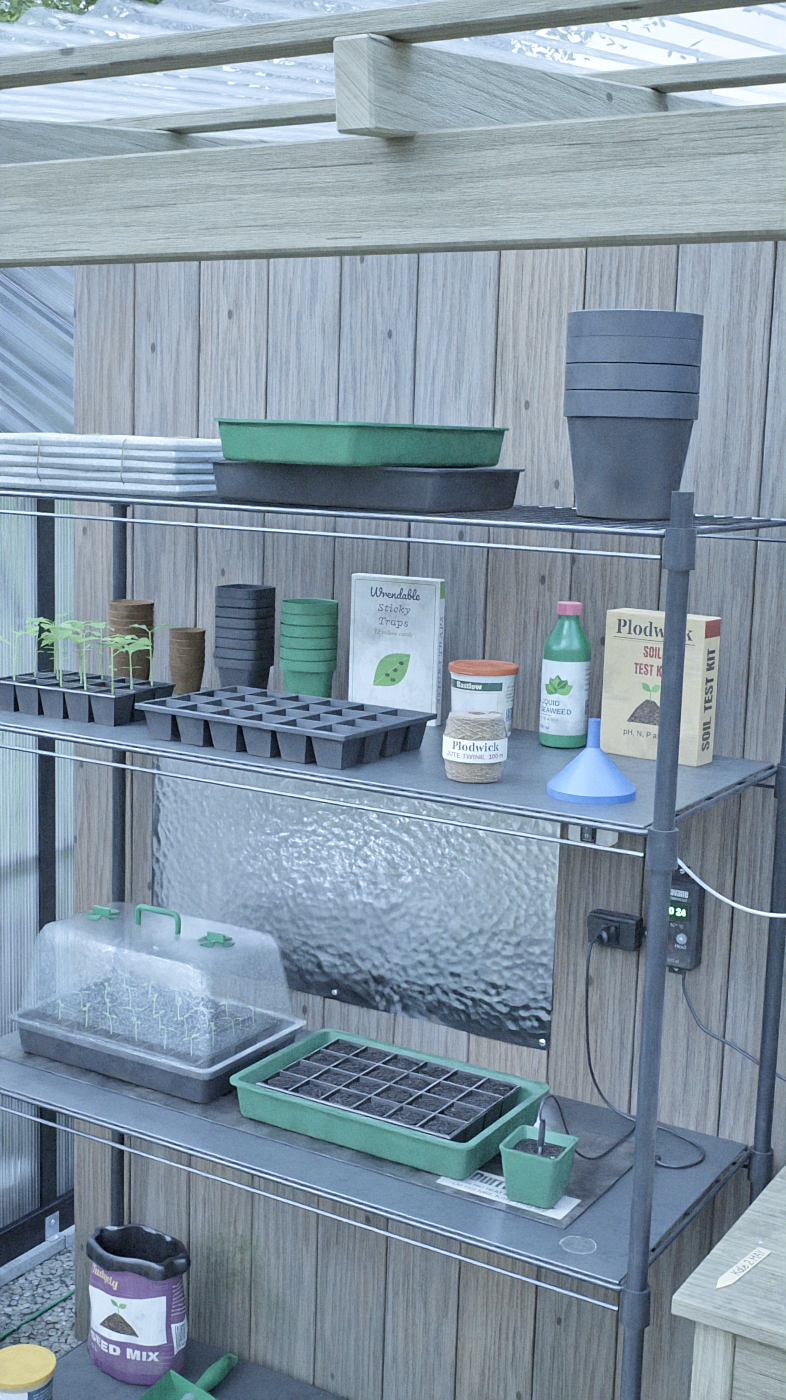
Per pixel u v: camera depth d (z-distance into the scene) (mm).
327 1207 2787
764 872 2303
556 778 1987
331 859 2690
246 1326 2916
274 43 1286
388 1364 2759
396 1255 2723
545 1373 2597
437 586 2398
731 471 2257
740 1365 1787
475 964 2565
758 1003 2332
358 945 2678
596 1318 2535
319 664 2483
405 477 2048
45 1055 2544
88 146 1872
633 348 1954
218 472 2214
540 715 2304
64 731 2300
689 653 2174
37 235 1503
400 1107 2271
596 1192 2152
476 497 2121
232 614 2533
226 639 2544
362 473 2083
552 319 2370
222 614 2541
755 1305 1774
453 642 2522
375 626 2455
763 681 2270
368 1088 2336
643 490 1999
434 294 2466
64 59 1398
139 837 2908
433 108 1302
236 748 2187
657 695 2209
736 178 1158
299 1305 2846
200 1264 2956
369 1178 2179
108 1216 3063
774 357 2207
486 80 1370
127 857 2929
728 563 2276
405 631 2432
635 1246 1903
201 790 2814
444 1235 2047
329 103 1865
